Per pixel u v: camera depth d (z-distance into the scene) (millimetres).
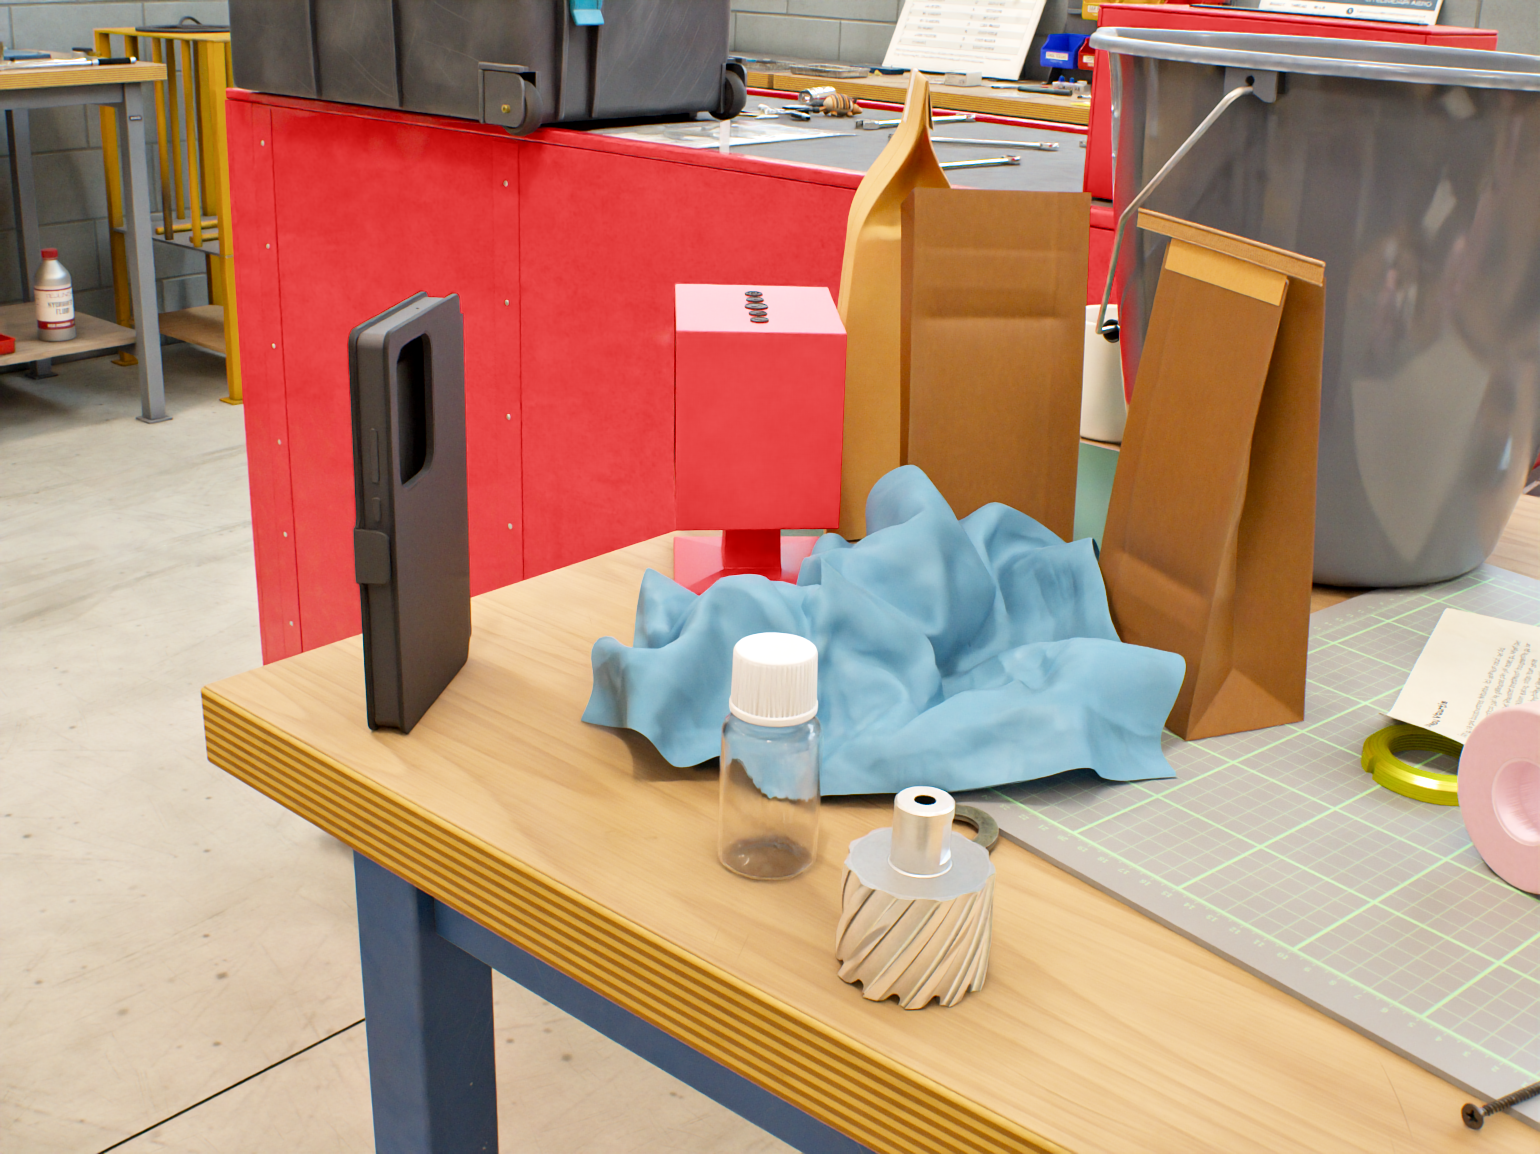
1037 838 629
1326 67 756
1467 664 797
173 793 2467
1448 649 815
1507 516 901
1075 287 809
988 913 531
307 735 691
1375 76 749
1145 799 661
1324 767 692
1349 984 543
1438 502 856
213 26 4609
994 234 804
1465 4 3683
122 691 2786
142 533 3511
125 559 3364
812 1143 614
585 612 829
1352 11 3820
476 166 1754
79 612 3096
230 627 3061
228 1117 1791
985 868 535
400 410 690
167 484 3823
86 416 4322
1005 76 4322
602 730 708
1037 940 568
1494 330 809
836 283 1480
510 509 1852
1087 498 1026
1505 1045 512
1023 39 4317
